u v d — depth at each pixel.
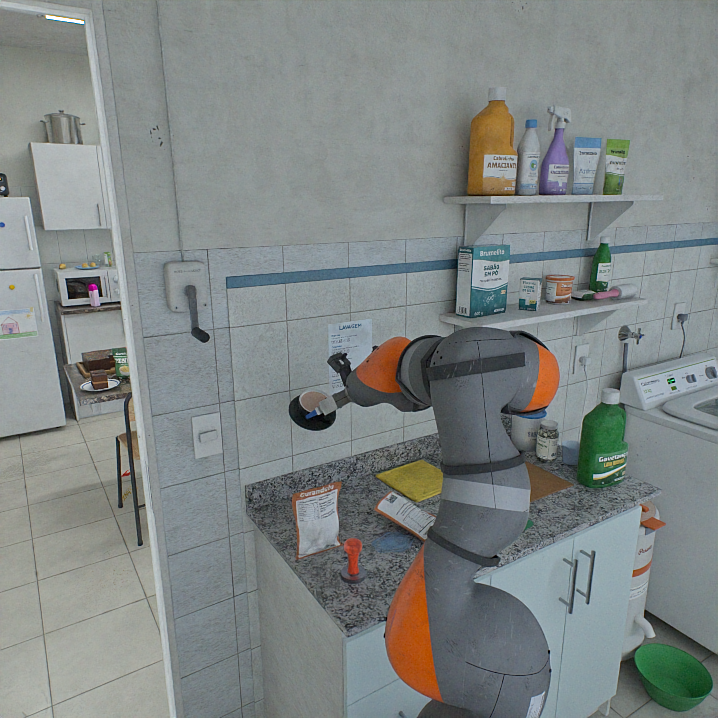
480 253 1.707
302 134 1.448
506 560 1.379
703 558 2.151
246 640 1.730
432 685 0.808
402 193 1.647
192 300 1.326
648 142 2.175
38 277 4.065
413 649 0.820
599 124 2.011
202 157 1.333
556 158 1.776
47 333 4.178
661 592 2.321
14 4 1.123
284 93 1.399
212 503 1.559
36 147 4.202
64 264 4.575
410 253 1.713
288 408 1.607
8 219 3.894
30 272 4.033
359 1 1.446
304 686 1.473
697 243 2.498
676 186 2.334
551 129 1.754
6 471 3.754
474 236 1.767
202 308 1.368
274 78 1.378
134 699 2.051
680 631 2.286
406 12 1.521
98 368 3.274
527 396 0.888
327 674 1.327
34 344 4.151
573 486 1.717
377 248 1.646
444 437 0.887
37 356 4.180
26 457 3.953
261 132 1.392
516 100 1.789
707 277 2.611
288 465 1.652
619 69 1.998
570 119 1.779
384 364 1.230
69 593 2.597
